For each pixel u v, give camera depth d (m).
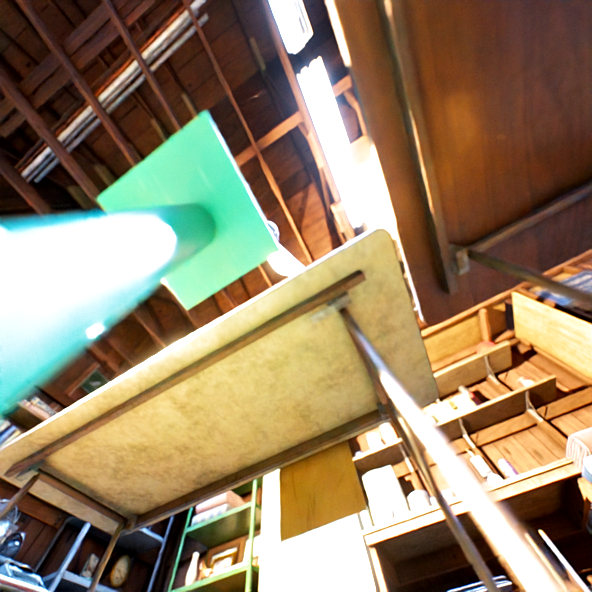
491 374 2.284
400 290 0.637
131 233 0.237
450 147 0.500
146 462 0.874
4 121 2.843
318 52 3.053
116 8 1.777
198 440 0.841
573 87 0.469
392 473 1.836
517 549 0.165
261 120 3.235
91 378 2.631
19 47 2.157
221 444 0.858
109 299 0.191
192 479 0.937
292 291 0.618
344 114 3.085
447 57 0.437
